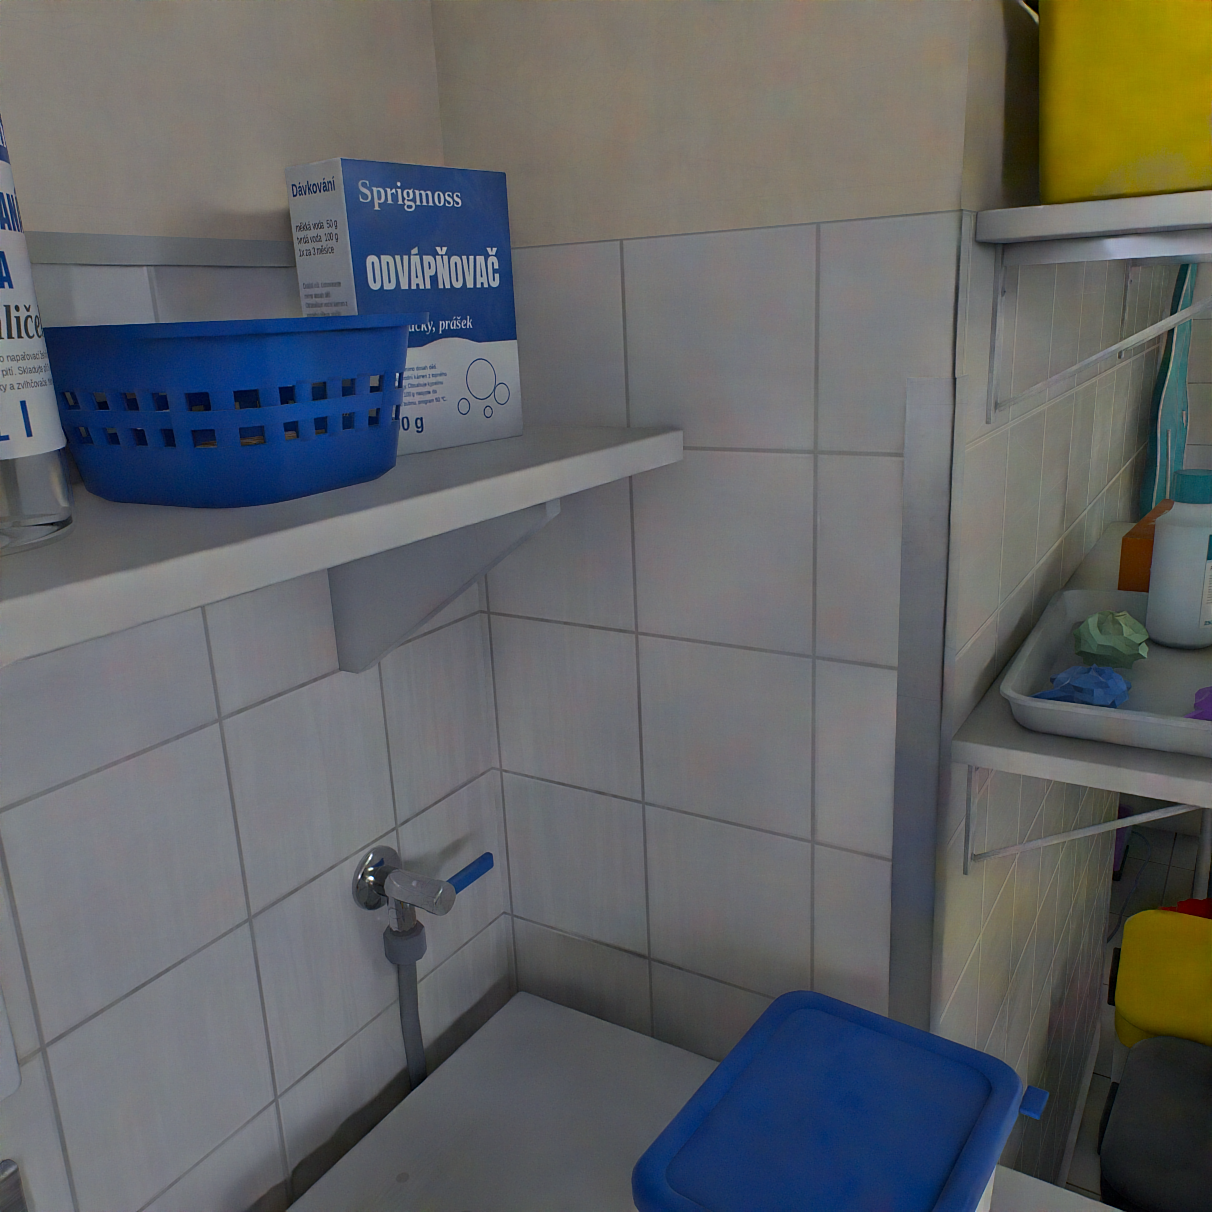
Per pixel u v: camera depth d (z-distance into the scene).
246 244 0.686
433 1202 0.758
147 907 0.680
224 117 0.668
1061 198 0.686
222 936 0.734
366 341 0.534
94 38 0.593
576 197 0.787
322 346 0.508
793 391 0.736
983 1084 0.659
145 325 0.459
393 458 0.576
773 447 0.754
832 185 0.689
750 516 0.777
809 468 0.744
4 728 0.590
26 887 0.610
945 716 0.748
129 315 0.626
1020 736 0.775
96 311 0.609
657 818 0.894
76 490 0.579
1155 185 0.657
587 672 0.893
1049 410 0.971
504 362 0.714
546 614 0.900
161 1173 0.713
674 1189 0.592
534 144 0.794
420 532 0.518
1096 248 0.708
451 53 0.812
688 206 0.744
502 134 0.806
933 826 0.763
